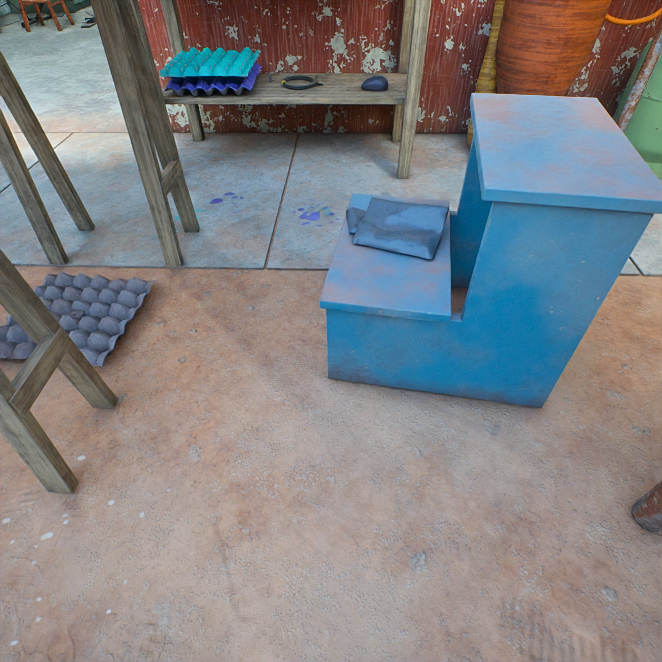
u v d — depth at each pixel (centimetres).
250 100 146.1
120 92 94.2
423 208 88.1
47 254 121.5
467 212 98.5
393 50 167.8
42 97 232.4
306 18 161.9
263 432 84.5
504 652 59.3
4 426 63.8
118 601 64.4
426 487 76.1
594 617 62.0
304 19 162.1
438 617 62.3
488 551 68.5
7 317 103.3
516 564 67.1
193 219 130.9
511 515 72.4
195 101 147.2
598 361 96.0
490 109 77.1
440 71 172.1
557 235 60.3
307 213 141.9
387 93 147.0
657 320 105.0
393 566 67.2
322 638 60.8
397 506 73.8
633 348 98.6
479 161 63.5
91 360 94.2
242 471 78.8
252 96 146.9
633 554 67.9
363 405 88.6
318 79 159.7
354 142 182.9
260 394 91.0
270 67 174.0
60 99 229.6
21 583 66.3
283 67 173.8
